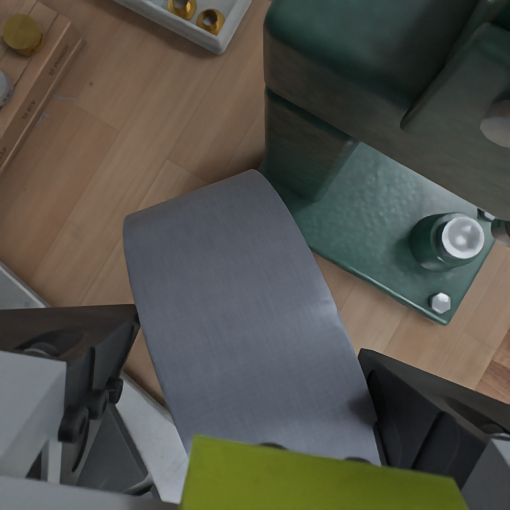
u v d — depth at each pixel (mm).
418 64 116
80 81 320
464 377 302
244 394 107
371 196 294
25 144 319
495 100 86
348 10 118
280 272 114
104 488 285
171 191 314
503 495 64
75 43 312
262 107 315
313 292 112
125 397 297
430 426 87
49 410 61
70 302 313
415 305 290
